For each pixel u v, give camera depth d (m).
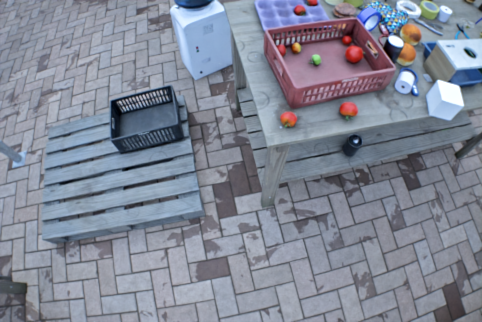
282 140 0.933
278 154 1.065
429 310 1.403
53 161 1.672
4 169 1.809
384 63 0.966
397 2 1.243
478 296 1.414
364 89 0.986
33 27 2.513
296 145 1.582
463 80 1.058
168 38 2.294
